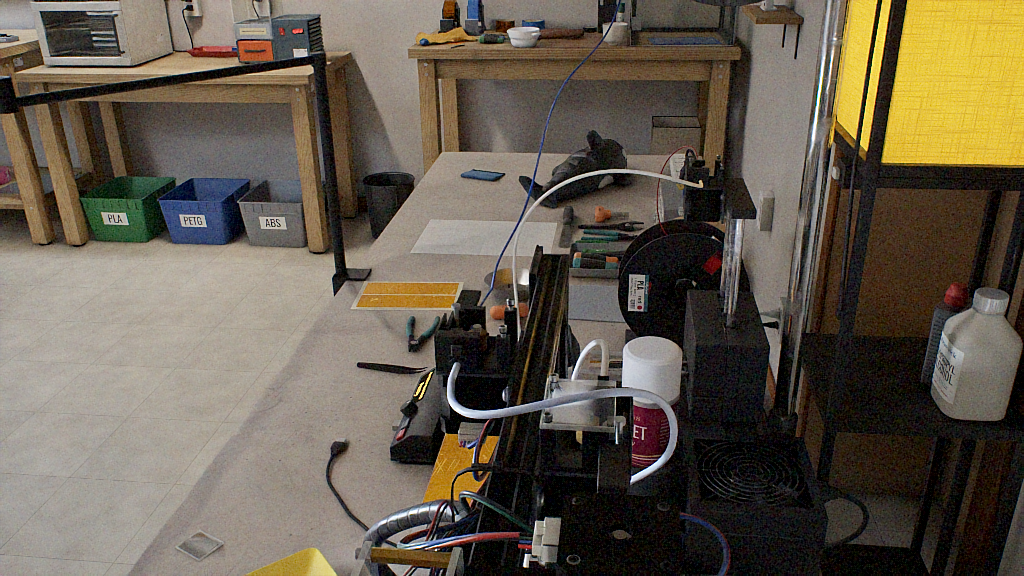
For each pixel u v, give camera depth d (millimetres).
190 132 4295
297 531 1008
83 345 3066
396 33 3972
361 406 1258
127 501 2253
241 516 1035
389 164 4238
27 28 4175
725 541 407
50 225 3992
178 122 4280
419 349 1417
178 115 4265
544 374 483
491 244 1848
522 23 3780
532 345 518
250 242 3933
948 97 844
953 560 2006
